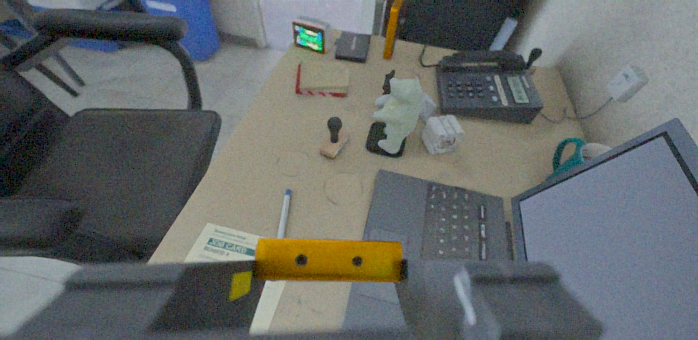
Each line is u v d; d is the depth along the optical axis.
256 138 0.527
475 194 0.477
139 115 0.885
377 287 0.375
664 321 0.243
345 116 0.582
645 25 0.529
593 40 0.662
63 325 0.054
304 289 0.378
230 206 0.441
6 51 1.740
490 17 1.080
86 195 0.700
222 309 0.092
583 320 0.062
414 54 0.742
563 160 0.559
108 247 0.522
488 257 0.413
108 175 0.750
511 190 0.504
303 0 2.468
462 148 0.555
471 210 0.458
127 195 0.714
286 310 0.361
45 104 0.824
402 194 0.465
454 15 1.100
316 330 0.052
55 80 1.462
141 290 0.063
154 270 0.066
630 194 0.308
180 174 0.769
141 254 0.672
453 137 0.514
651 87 0.491
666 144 0.296
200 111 0.935
